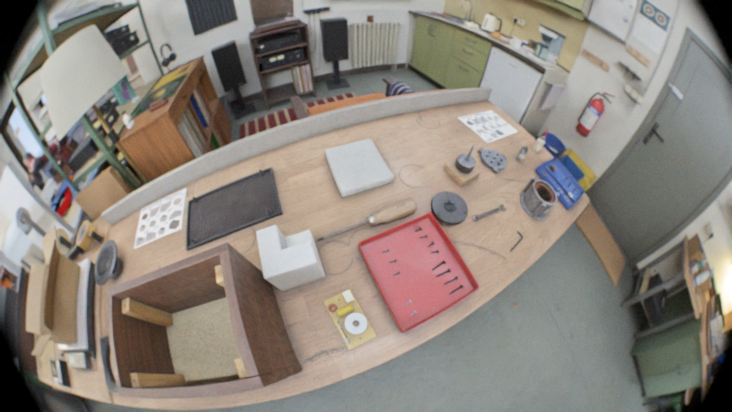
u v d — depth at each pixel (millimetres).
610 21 551
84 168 501
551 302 1047
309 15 1778
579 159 1515
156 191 476
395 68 2736
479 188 533
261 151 589
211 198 497
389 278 400
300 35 1695
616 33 567
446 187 531
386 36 2250
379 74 2678
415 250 433
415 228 461
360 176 511
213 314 328
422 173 555
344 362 313
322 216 477
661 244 727
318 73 2470
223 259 244
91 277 287
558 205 508
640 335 632
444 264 415
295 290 383
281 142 600
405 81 2569
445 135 652
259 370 177
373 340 337
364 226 466
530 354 878
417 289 388
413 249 434
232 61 1596
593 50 912
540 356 858
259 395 261
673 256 580
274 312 326
